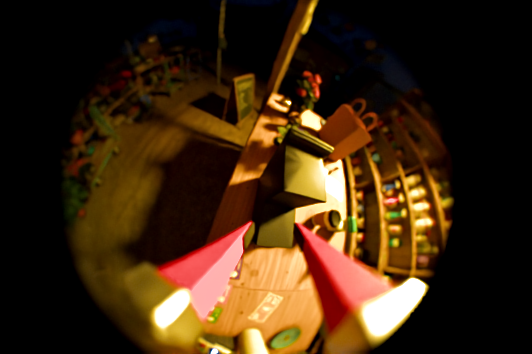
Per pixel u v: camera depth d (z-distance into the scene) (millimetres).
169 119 1358
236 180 343
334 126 437
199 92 1769
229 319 183
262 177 306
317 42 1222
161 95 1516
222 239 56
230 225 294
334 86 2352
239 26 2496
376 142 1031
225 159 1369
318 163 167
